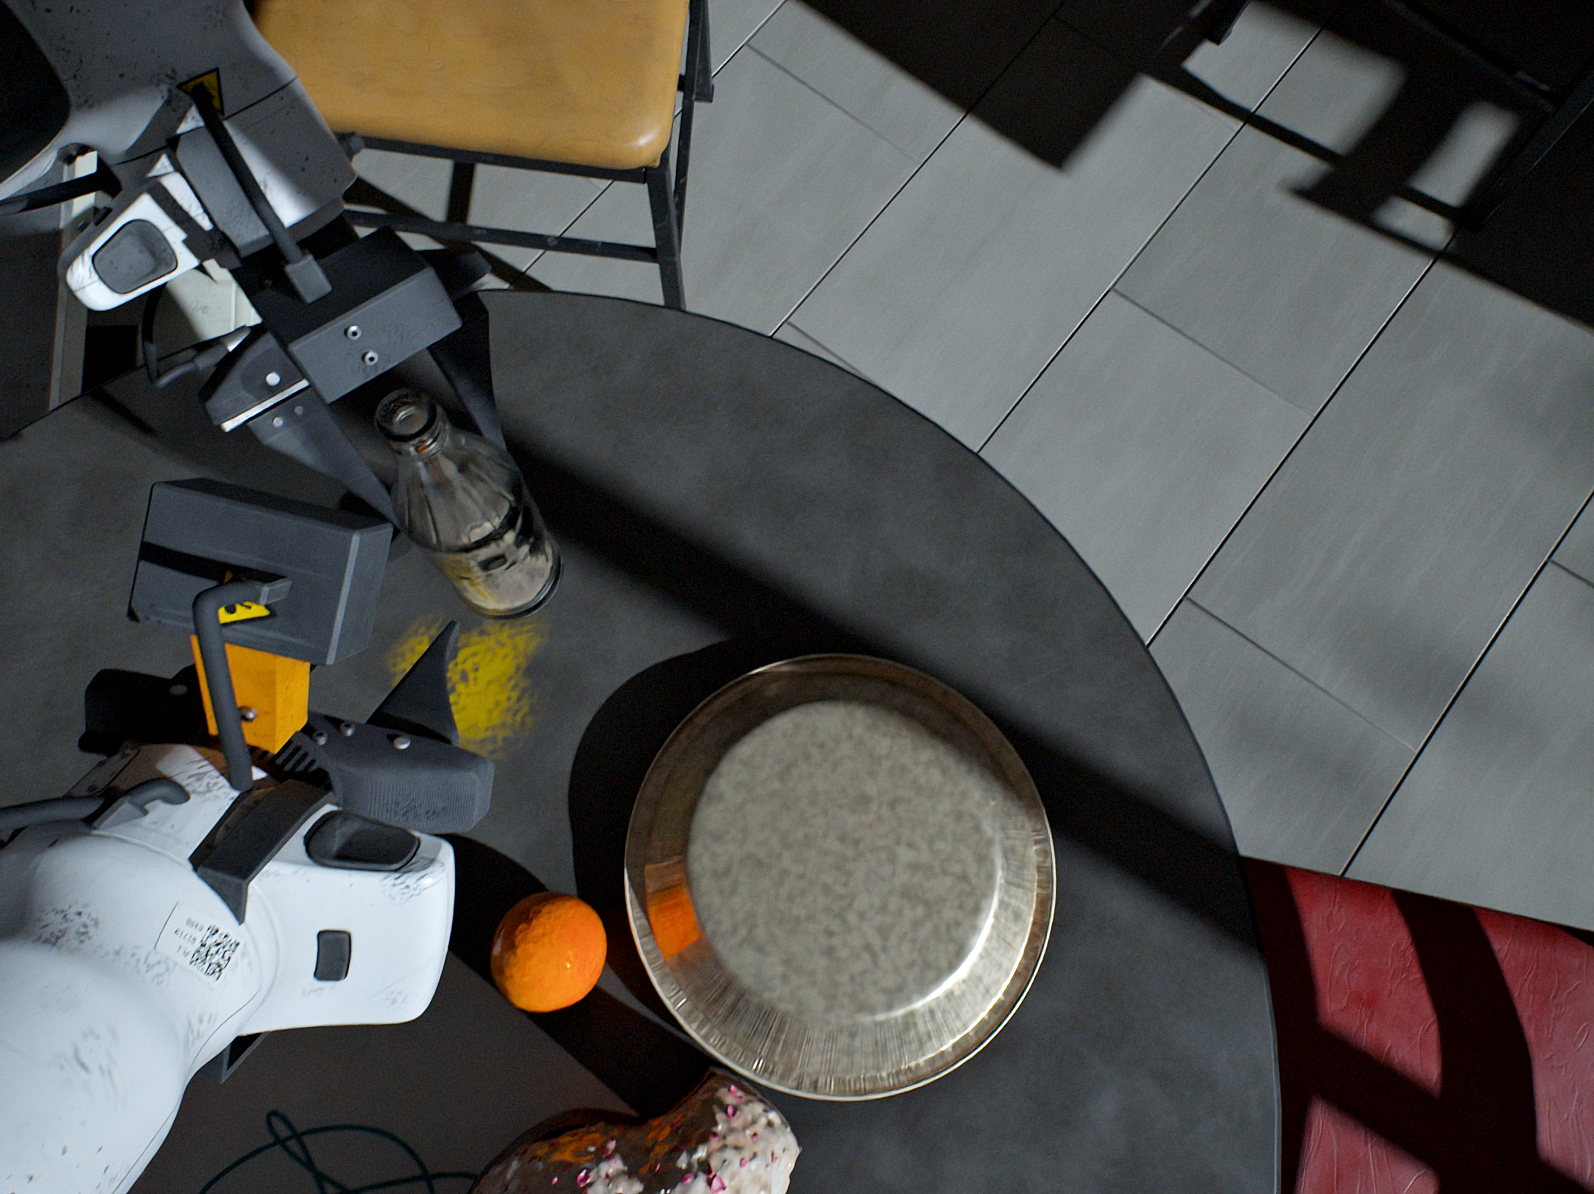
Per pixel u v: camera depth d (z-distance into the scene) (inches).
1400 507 66.92
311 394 25.84
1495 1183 39.75
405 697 21.46
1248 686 63.55
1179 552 65.72
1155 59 75.47
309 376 21.77
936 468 34.62
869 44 75.25
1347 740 62.87
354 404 34.59
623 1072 29.49
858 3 76.12
